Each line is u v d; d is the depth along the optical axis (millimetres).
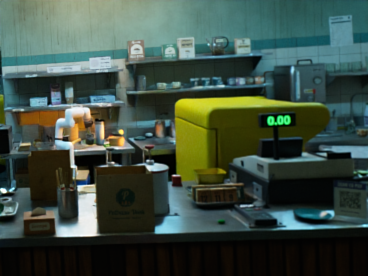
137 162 3673
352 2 3887
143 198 1589
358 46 3903
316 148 3285
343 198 1616
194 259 1586
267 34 3961
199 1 3994
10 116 4197
